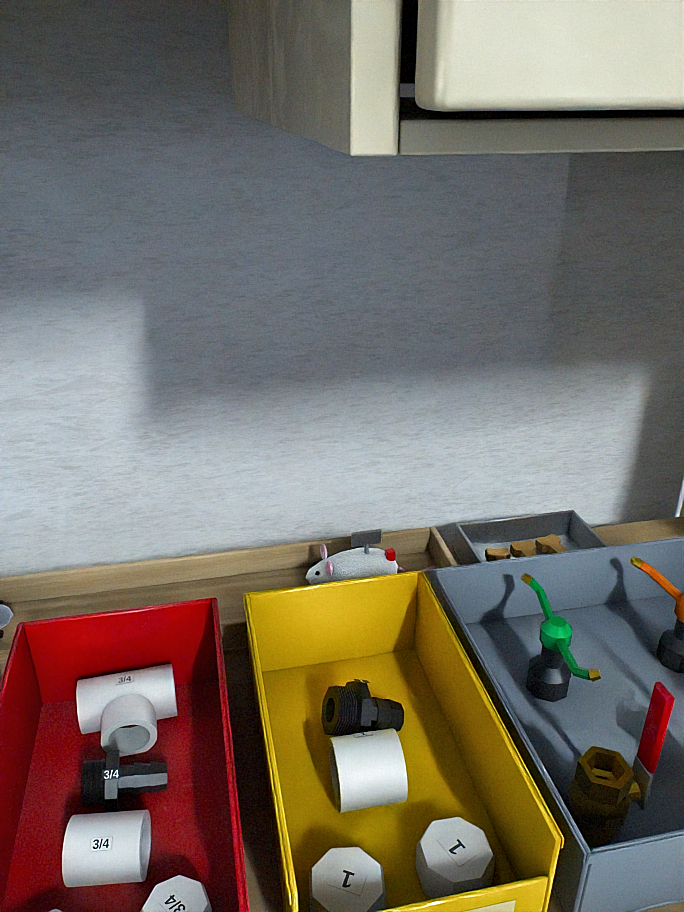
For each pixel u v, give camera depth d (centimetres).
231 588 63.5
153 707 48.9
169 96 53.6
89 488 65.8
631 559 57.4
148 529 68.8
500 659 56.1
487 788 43.6
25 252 56.2
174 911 36.9
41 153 53.5
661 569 61.6
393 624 55.4
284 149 56.8
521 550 67.6
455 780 46.3
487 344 67.7
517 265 65.0
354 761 43.1
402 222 61.2
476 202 61.7
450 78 15.3
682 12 15.7
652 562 61.0
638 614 60.8
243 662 56.2
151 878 40.6
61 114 52.7
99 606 61.4
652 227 66.1
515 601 59.7
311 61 21.0
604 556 59.6
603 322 69.3
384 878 40.6
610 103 16.2
